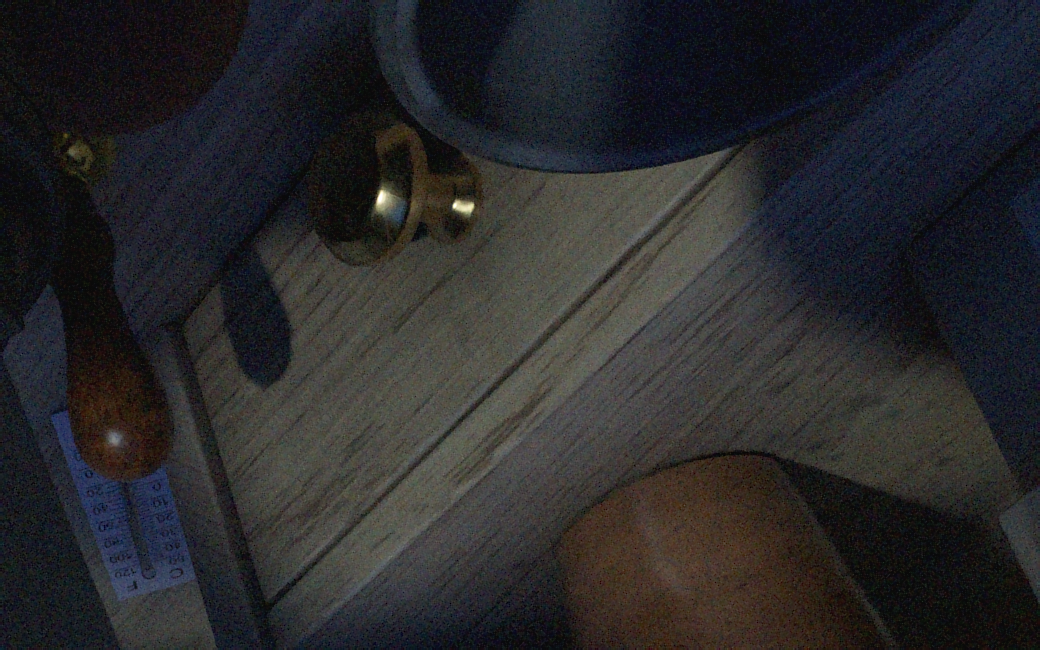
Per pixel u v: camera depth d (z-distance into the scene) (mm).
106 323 415
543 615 513
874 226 393
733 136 283
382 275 459
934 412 487
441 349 441
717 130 283
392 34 237
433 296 444
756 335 416
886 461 504
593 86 282
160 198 479
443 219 435
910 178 381
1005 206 385
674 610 436
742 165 377
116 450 401
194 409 513
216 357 510
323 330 475
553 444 427
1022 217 382
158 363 524
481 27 276
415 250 450
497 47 276
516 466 431
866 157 368
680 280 387
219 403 508
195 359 518
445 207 433
